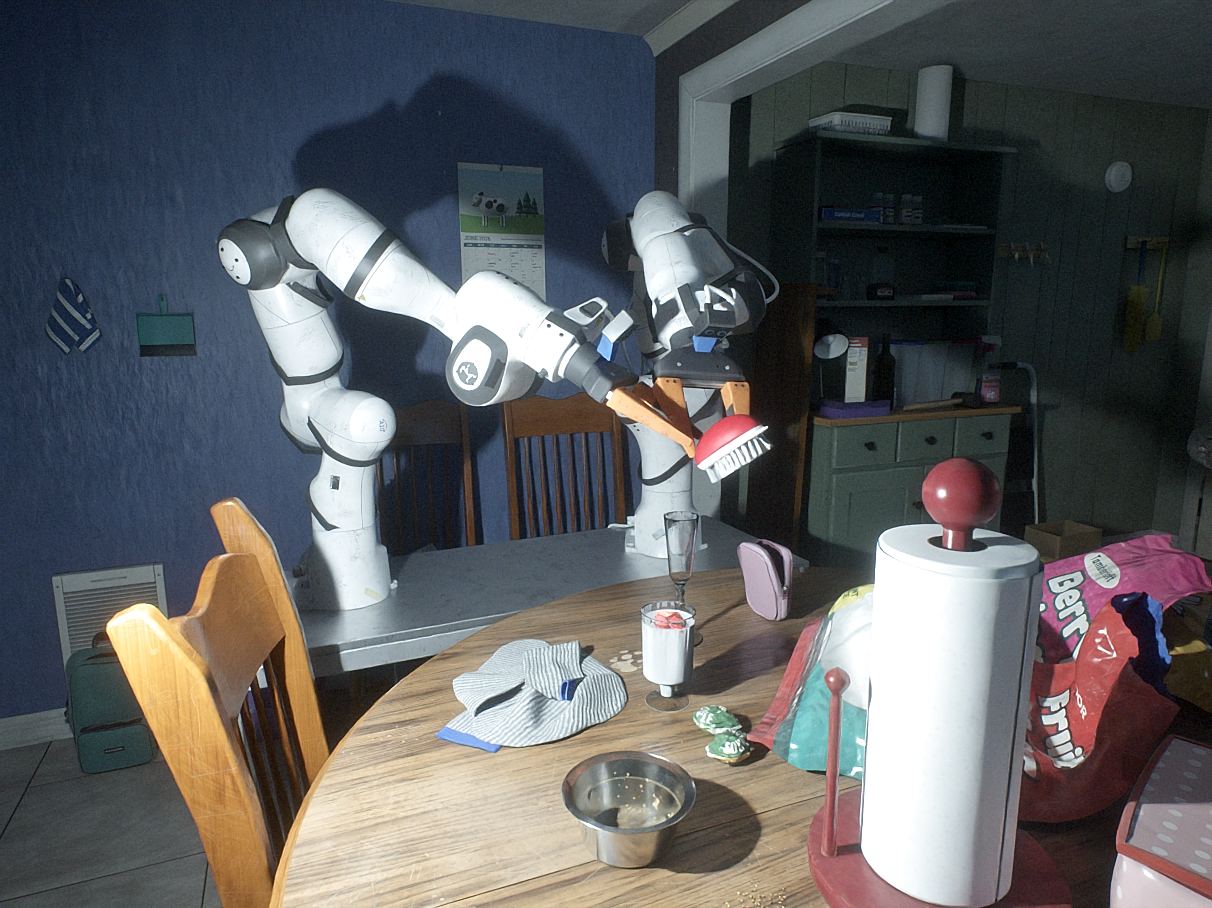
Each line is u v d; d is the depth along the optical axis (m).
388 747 0.886
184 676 0.658
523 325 1.031
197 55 2.168
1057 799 0.762
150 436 2.282
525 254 2.592
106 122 2.117
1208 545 3.854
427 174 2.446
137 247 2.191
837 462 2.741
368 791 0.806
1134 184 3.617
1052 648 0.999
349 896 0.665
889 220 2.918
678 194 2.548
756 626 1.213
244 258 1.121
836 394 3.159
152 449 2.290
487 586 1.509
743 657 1.107
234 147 2.238
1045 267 3.500
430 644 1.330
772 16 2.039
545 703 0.950
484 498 2.697
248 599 0.975
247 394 2.360
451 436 2.507
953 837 0.610
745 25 2.155
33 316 2.129
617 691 0.999
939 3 1.667
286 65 2.252
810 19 1.879
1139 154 3.596
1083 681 0.854
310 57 2.271
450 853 0.715
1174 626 0.999
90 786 2.093
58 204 2.108
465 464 2.497
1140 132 3.574
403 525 2.607
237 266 1.129
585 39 2.559
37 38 2.034
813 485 2.816
